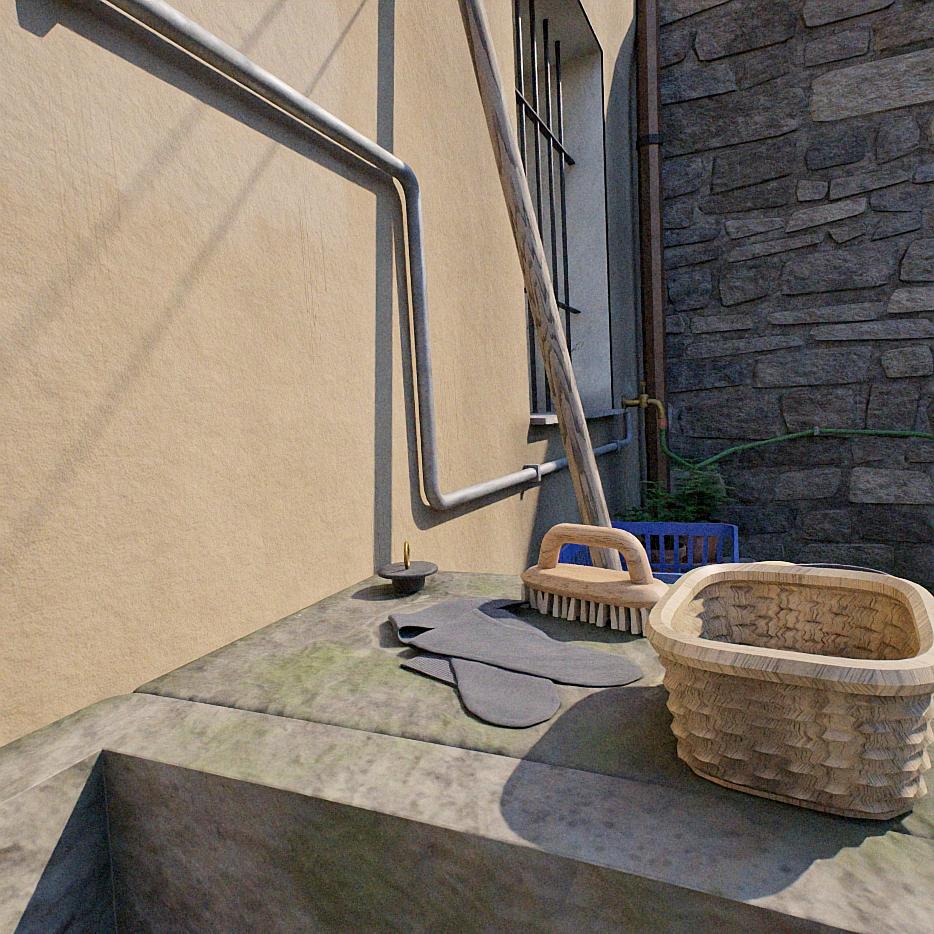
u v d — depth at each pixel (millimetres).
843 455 2390
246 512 601
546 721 395
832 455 2398
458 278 1034
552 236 1890
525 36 1920
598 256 2087
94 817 393
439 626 559
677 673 325
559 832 293
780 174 2381
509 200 860
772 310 2441
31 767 380
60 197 450
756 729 304
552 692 429
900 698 277
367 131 801
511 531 1232
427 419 882
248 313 608
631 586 535
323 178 718
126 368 492
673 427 2624
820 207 2342
